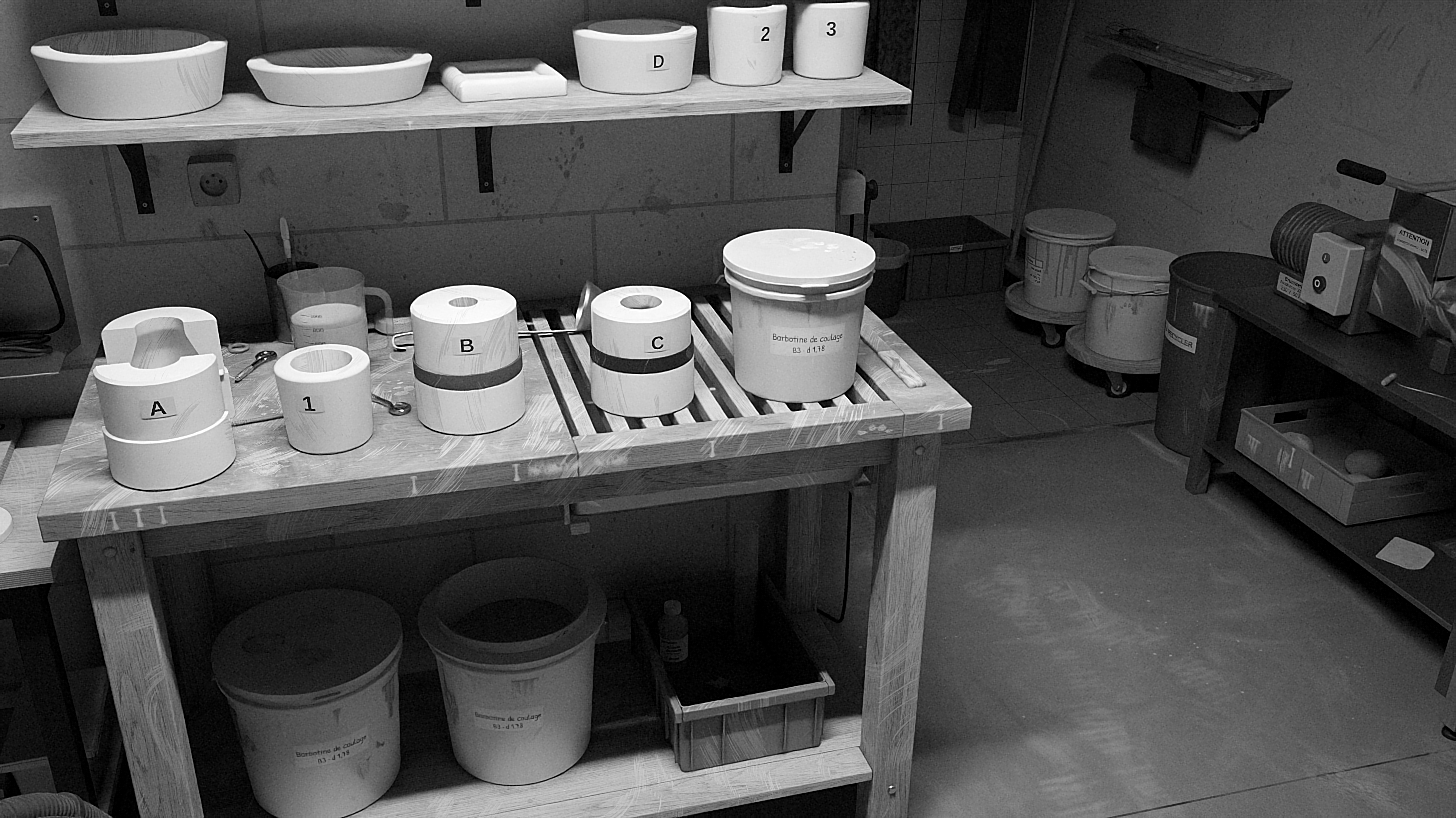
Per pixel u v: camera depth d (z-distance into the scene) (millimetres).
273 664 2042
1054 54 4786
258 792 2124
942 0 4769
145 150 2045
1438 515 3067
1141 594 3032
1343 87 3432
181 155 2062
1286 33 3615
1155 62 3882
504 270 2283
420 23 2077
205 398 1677
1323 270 2988
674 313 1854
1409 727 2618
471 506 1842
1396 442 3220
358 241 2193
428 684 2442
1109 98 4474
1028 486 3492
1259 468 3267
